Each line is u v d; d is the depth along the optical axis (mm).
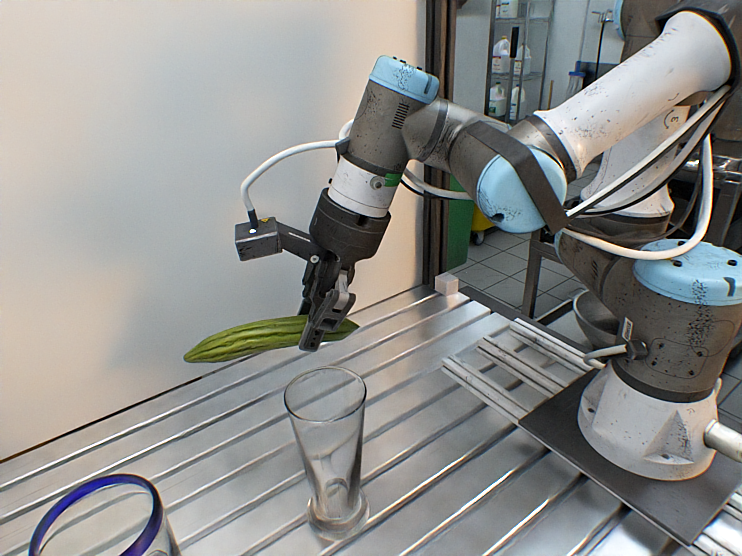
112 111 494
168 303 606
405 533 464
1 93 439
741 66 347
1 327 508
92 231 525
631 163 484
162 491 514
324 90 623
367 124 451
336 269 496
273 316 708
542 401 610
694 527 432
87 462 551
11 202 473
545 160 353
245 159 596
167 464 544
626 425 476
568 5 4251
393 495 501
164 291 597
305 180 655
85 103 478
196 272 613
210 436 578
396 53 664
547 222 371
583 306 1598
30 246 496
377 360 690
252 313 685
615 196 500
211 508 495
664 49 357
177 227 577
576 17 4231
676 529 430
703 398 454
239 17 531
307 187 661
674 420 459
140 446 568
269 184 627
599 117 365
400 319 776
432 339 730
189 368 658
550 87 4486
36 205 486
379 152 455
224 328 667
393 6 635
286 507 493
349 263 497
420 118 447
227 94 554
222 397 636
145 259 569
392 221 775
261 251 487
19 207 478
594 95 368
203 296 631
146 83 503
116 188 523
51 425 576
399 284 838
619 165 492
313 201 675
